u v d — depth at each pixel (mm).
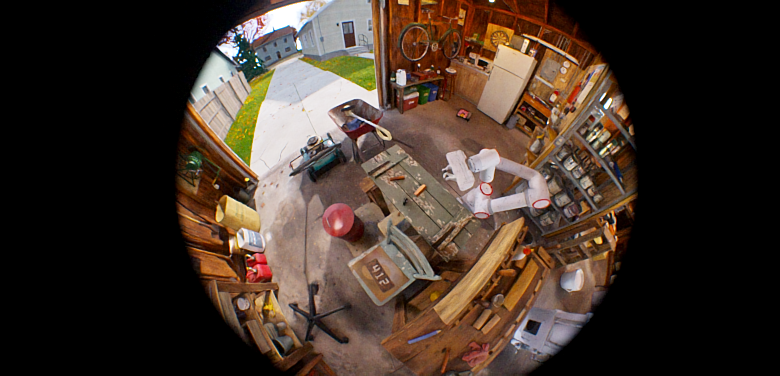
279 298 874
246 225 1048
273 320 627
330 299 1003
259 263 948
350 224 1106
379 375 545
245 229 985
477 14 1741
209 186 858
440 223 853
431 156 2039
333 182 1750
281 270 1067
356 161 1927
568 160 822
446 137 2284
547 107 1815
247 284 590
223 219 739
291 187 1671
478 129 2487
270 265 1064
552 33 958
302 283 1042
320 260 1219
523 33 1404
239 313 367
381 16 1192
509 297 435
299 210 1504
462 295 395
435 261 1296
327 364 539
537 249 580
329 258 1245
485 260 510
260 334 343
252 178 1528
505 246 459
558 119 844
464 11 1745
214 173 958
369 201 1635
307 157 1735
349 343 749
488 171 632
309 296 891
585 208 1557
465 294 387
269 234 1271
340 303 995
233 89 3123
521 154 2209
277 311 704
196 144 558
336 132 2293
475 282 413
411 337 374
